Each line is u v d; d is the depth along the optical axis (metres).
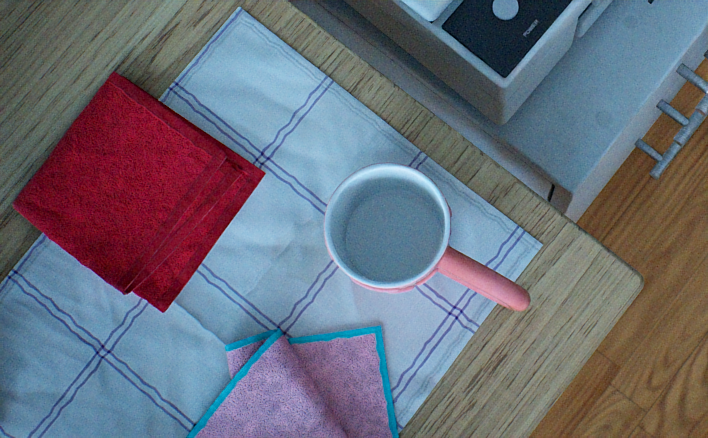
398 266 0.913
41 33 0.951
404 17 1.007
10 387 0.897
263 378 0.890
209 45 0.951
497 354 0.908
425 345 0.908
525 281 0.919
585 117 1.119
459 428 0.897
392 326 0.910
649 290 1.665
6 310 0.908
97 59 0.948
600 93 1.123
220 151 0.927
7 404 0.894
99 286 0.913
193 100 0.942
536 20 0.979
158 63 0.948
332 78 0.948
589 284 0.919
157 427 0.893
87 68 0.946
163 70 0.947
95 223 0.915
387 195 0.922
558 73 1.126
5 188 0.927
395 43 1.130
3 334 0.904
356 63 0.951
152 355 0.903
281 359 0.892
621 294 0.918
